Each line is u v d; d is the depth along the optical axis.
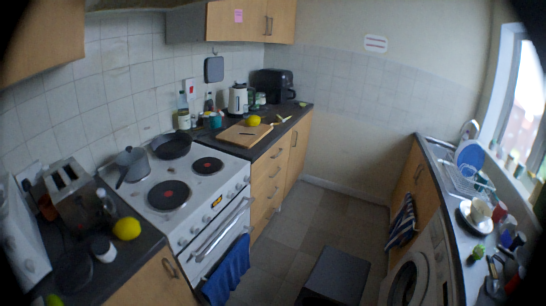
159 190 0.755
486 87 1.036
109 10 0.534
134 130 0.958
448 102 1.348
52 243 0.395
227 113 1.505
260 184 1.228
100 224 0.518
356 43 1.554
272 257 1.493
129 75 0.830
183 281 0.709
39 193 0.483
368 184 2.061
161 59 0.977
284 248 1.575
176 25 0.880
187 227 0.677
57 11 0.245
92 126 0.717
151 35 0.856
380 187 2.007
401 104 1.589
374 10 1.344
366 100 1.733
